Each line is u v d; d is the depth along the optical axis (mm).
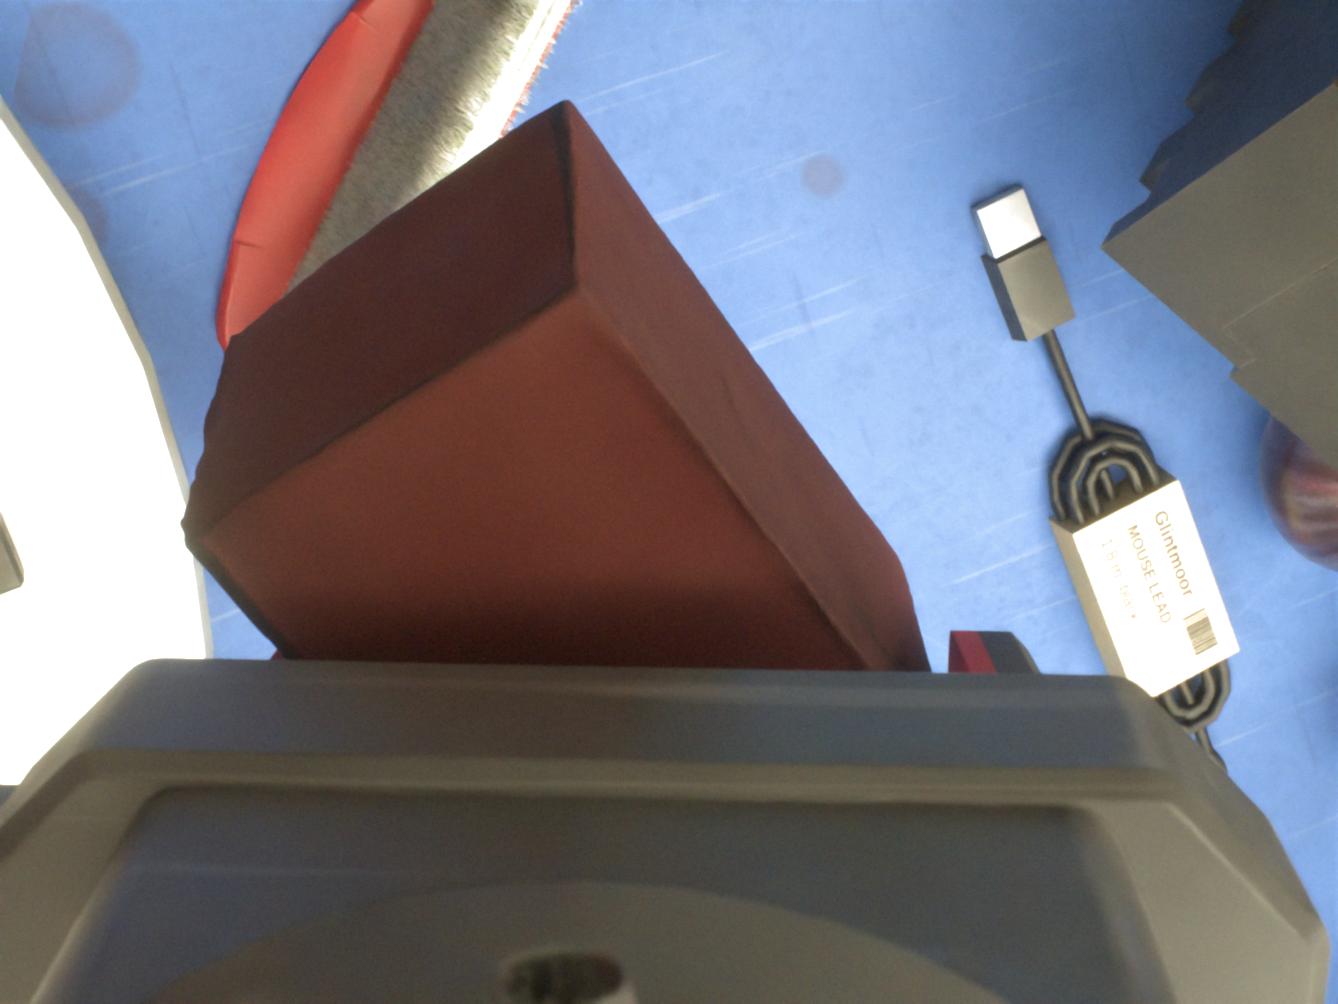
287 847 182
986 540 566
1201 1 545
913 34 529
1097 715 204
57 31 482
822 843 184
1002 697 208
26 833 194
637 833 186
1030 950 167
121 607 485
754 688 210
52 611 481
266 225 499
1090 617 575
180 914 171
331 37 494
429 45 483
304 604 241
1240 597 588
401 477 234
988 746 197
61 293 465
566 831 186
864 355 546
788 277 537
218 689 207
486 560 240
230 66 493
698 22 516
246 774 193
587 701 206
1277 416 512
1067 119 544
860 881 178
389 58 496
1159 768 193
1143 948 169
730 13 517
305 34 495
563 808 190
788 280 537
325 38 497
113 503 479
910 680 212
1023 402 559
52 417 471
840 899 175
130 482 478
